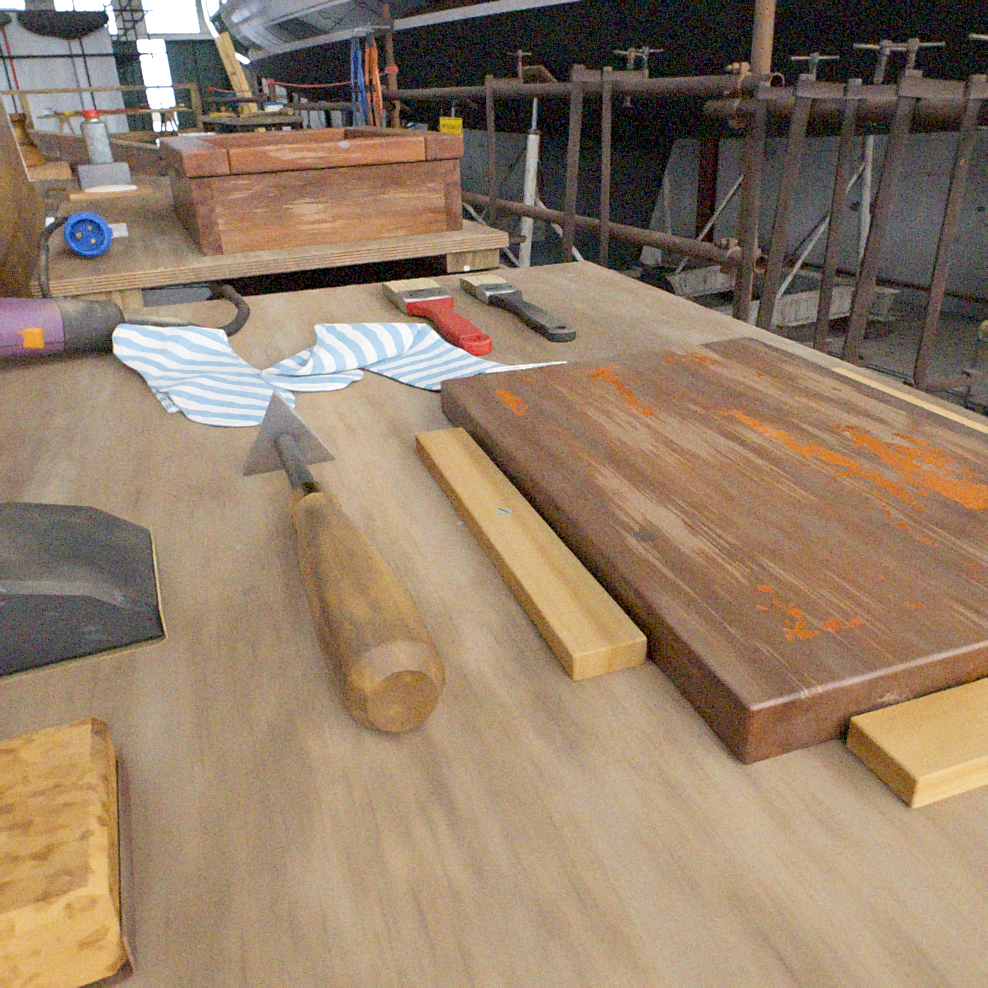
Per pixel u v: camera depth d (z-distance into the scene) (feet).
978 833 0.675
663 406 1.392
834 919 0.611
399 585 0.881
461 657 0.910
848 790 0.720
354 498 1.276
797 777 0.736
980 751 0.710
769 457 1.190
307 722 0.825
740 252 7.643
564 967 0.586
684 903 0.628
